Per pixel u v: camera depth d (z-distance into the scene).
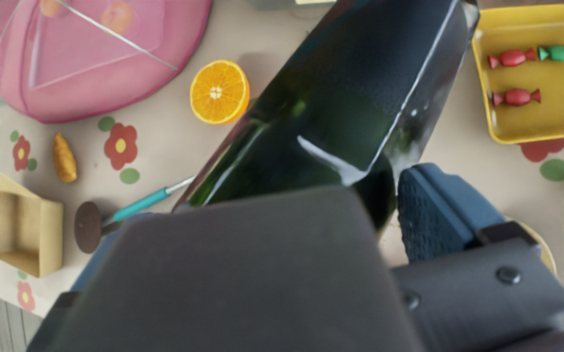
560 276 0.287
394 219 0.345
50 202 0.465
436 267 0.056
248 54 0.407
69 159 0.474
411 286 0.054
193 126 0.425
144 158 0.447
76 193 0.488
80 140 0.491
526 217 0.304
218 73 0.379
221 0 0.424
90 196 0.477
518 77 0.307
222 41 0.419
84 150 0.487
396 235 0.344
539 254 0.062
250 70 0.404
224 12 0.421
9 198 0.533
